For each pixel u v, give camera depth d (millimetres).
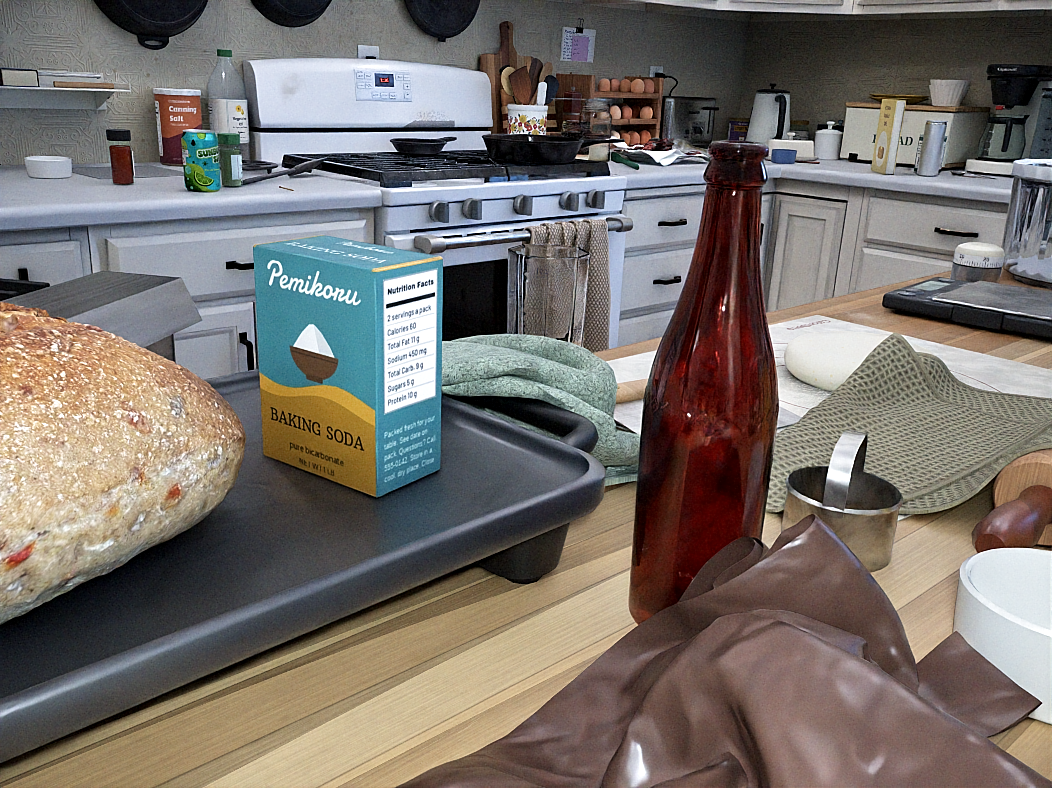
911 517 629
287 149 2478
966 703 406
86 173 2066
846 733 303
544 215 2395
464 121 2828
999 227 2621
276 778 377
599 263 2421
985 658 419
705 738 342
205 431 423
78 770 379
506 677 445
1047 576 490
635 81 3184
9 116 2126
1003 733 424
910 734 307
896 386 836
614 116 3146
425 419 505
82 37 2183
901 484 663
